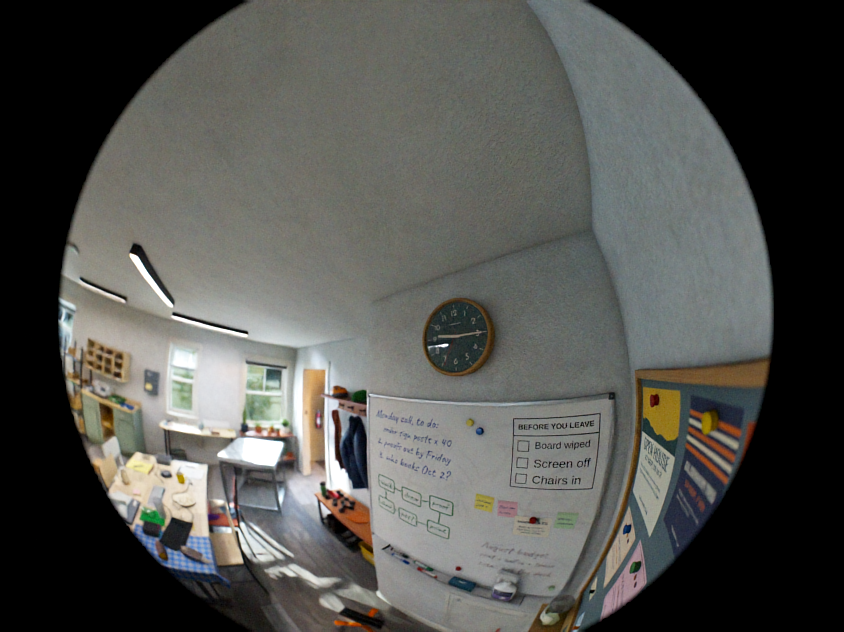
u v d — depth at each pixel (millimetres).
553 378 560
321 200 499
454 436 717
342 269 890
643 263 240
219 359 2536
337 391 2020
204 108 123
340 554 1043
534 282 675
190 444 1632
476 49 139
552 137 285
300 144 319
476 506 559
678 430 105
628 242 284
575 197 434
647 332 268
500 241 688
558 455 460
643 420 250
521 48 114
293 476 2525
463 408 728
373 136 332
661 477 103
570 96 174
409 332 1022
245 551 584
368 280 1003
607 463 341
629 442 321
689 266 100
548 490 432
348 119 284
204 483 776
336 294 1165
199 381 2143
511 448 568
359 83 210
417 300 1037
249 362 2984
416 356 957
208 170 283
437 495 674
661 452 135
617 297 455
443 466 704
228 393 2526
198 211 398
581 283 557
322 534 1301
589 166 321
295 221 567
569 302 577
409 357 984
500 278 770
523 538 394
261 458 1689
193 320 1683
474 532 513
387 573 643
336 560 940
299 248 712
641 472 185
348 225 615
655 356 231
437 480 699
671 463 92
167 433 1335
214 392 2320
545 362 591
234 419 2472
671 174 74
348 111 266
